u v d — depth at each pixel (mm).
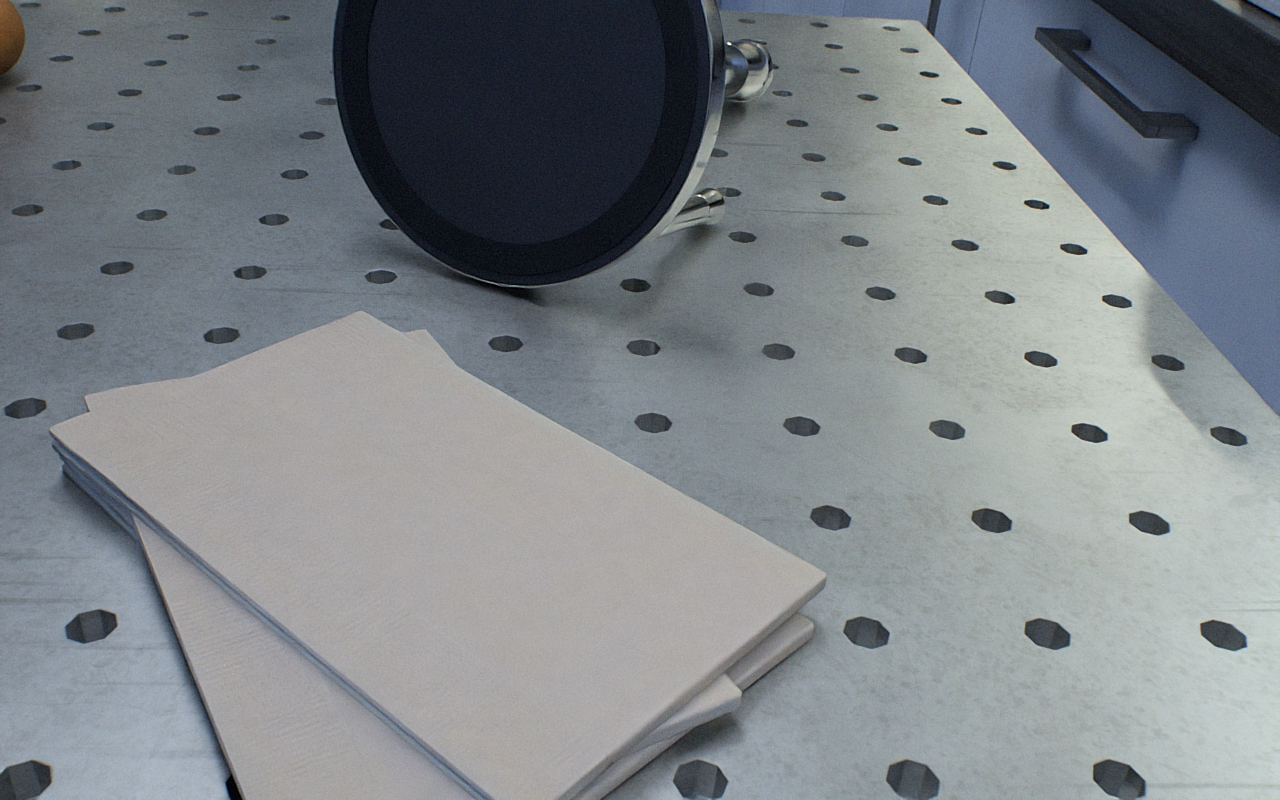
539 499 347
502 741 272
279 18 782
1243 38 604
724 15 855
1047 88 898
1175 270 707
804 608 341
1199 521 388
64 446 354
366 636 297
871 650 328
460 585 315
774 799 284
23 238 496
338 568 317
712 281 507
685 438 408
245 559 318
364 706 285
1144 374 466
